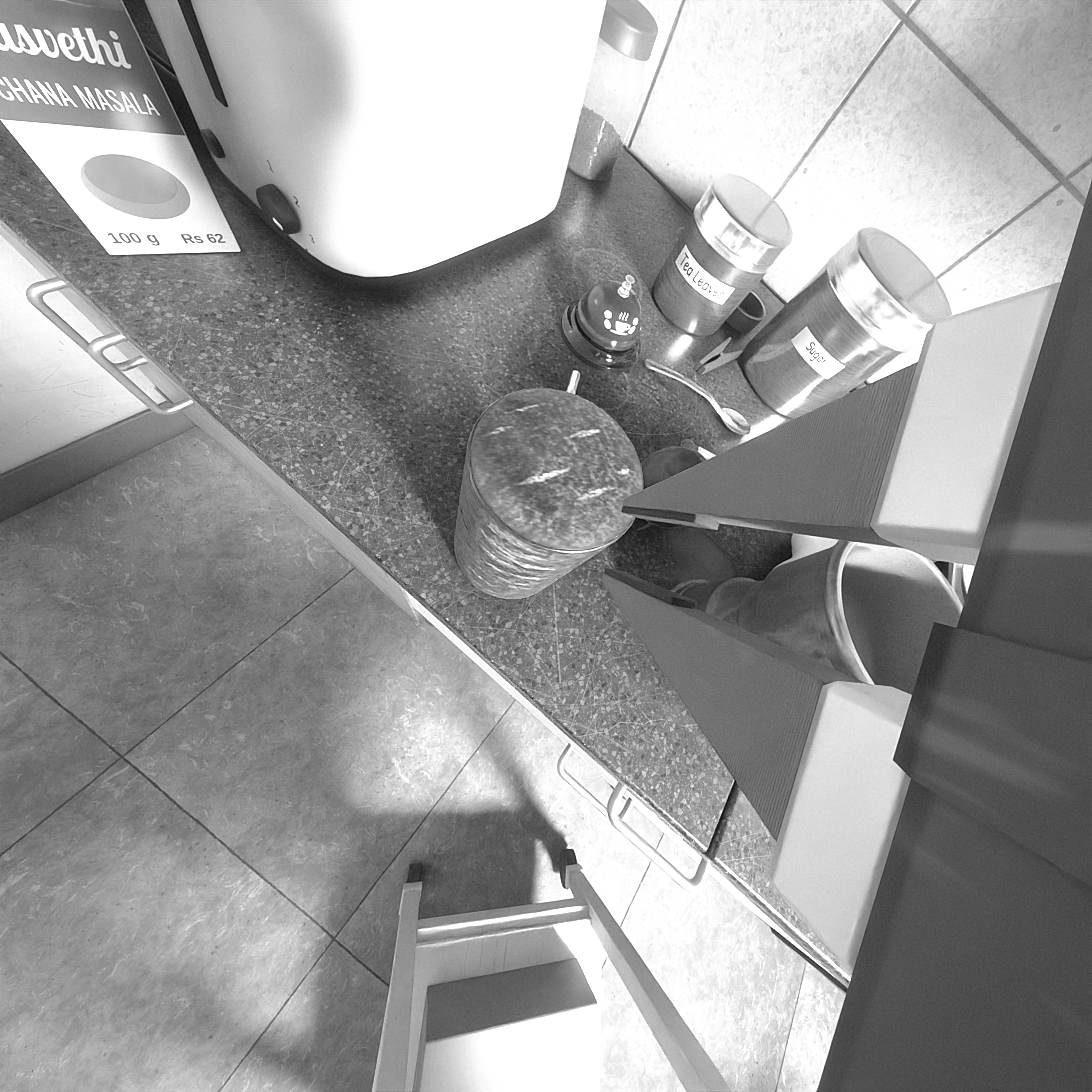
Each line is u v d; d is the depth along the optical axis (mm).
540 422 144
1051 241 338
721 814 242
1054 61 284
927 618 182
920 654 182
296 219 229
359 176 209
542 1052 535
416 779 846
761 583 209
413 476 241
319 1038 673
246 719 781
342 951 719
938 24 302
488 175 264
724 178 318
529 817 897
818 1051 944
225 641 811
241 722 777
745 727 58
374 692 873
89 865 649
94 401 737
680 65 403
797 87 366
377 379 255
